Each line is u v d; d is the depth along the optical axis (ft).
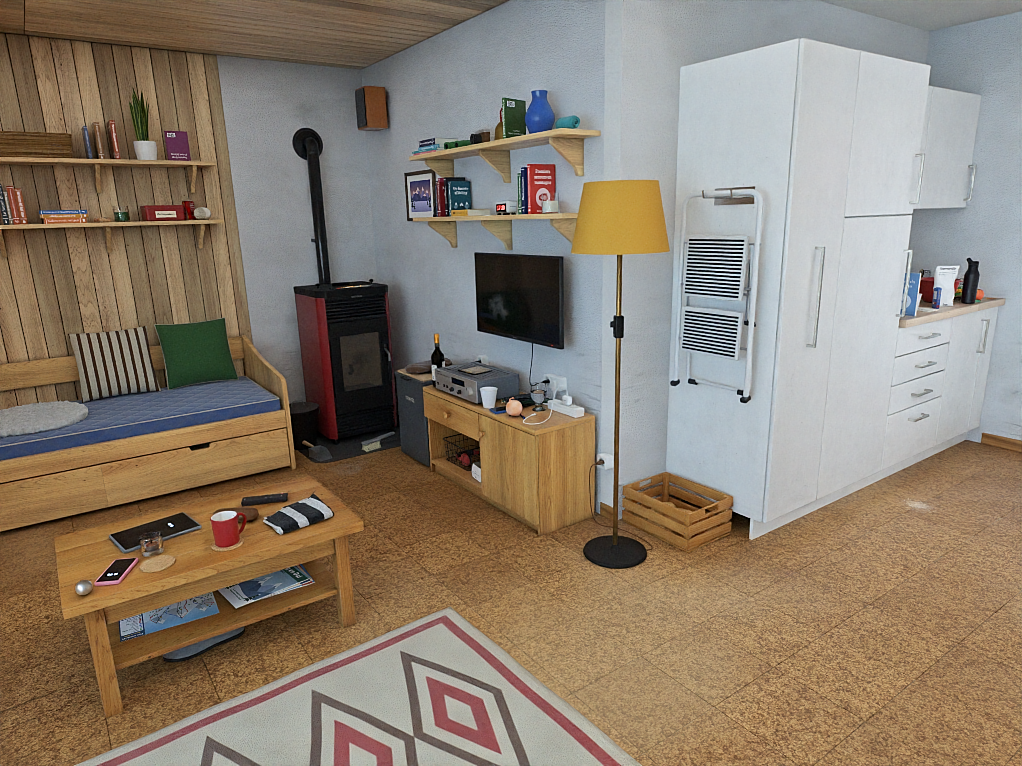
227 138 13.945
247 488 12.392
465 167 12.444
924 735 6.197
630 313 9.967
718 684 6.935
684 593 8.602
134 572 6.740
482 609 8.376
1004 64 12.335
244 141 14.142
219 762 6.085
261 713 6.678
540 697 6.793
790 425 9.569
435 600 8.601
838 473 10.655
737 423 9.803
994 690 6.744
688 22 9.502
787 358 9.195
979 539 9.774
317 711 6.684
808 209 8.800
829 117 8.671
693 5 9.493
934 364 11.596
